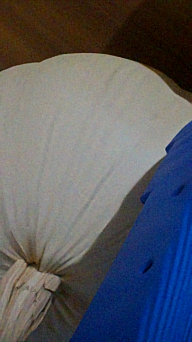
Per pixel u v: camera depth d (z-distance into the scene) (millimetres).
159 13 120
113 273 60
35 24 126
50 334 91
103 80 95
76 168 87
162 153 89
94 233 86
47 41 126
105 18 122
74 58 101
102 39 123
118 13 121
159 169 72
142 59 122
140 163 88
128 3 121
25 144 90
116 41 123
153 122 92
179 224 56
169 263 52
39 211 86
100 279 87
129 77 96
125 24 122
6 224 88
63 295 90
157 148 89
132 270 56
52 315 91
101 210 86
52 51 126
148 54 122
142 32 121
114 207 86
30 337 94
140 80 96
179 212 58
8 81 99
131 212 86
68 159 87
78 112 91
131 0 120
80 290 89
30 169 88
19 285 84
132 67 99
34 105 93
